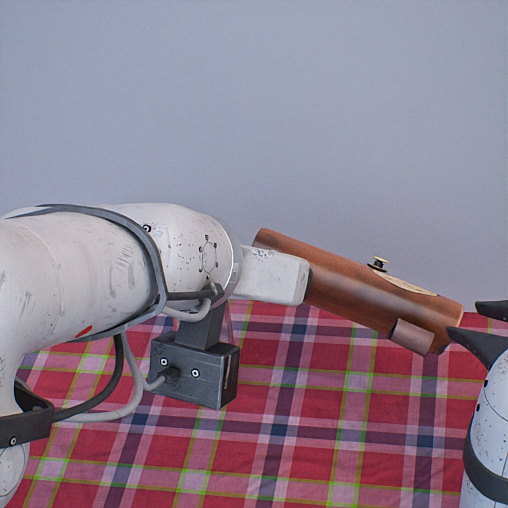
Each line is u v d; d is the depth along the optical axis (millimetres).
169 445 1217
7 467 587
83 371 1316
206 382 864
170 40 1158
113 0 1138
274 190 1265
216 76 1178
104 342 1352
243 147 1233
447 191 1224
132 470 1194
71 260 623
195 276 771
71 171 1299
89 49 1183
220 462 1192
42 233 618
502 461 581
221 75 1176
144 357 1326
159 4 1132
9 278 568
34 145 1283
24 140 1281
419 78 1136
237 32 1138
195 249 768
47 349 1351
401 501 1133
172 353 872
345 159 1219
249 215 1296
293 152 1226
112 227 679
